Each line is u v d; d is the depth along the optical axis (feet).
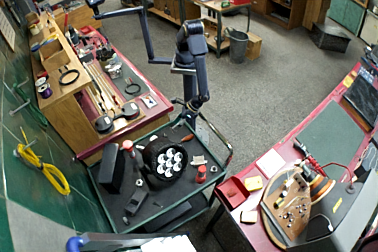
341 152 2.519
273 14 9.282
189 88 4.537
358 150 2.411
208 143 6.285
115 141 3.809
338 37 6.386
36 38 4.248
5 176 1.102
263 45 8.338
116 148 3.183
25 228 1.033
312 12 7.532
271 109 6.368
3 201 0.953
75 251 1.247
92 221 2.394
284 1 8.223
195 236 4.949
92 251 1.798
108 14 3.202
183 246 3.670
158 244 2.544
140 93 4.079
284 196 2.313
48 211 1.437
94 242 1.457
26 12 5.667
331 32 6.561
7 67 2.019
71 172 2.721
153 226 4.565
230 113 6.677
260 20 9.729
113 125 3.700
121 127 3.666
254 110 6.515
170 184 3.207
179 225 4.548
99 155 3.894
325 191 1.623
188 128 3.666
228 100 6.986
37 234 1.120
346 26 8.081
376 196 1.085
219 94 7.219
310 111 5.897
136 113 3.680
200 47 2.307
